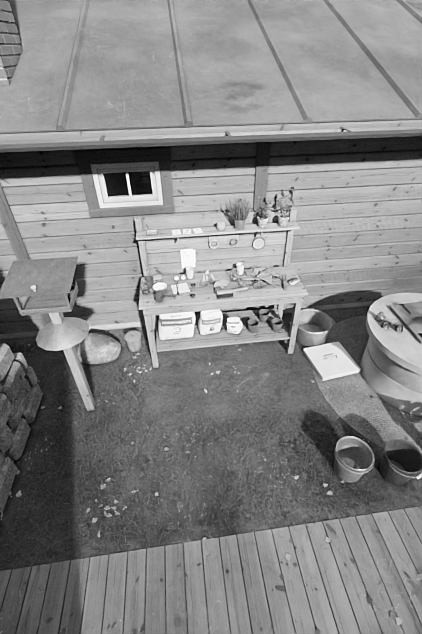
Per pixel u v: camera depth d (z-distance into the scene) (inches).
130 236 136.74
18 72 110.61
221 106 104.30
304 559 90.78
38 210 125.80
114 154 117.00
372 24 143.65
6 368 107.69
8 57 107.04
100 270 144.20
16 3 140.99
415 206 145.50
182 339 144.41
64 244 135.10
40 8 139.16
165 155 119.35
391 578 87.47
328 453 113.21
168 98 105.59
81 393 121.70
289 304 169.49
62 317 102.59
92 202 125.95
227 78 113.83
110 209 128.32
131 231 135.91
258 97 108.02
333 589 85.77
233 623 80.88
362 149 127.93
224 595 84.99
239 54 123.73
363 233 150.24
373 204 142.33
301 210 139.70
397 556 91.16
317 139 101.61
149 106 102.72
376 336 122.40
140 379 139.67
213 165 124.34
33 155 114.63
